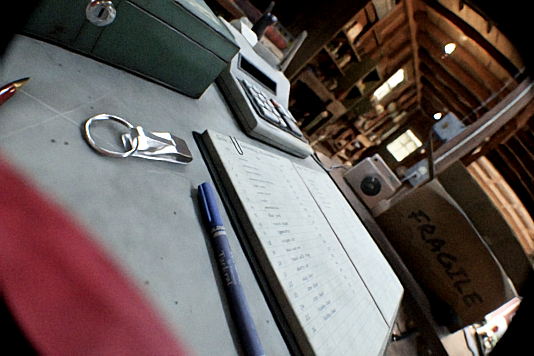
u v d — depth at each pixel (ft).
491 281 1.784
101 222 0.443
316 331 0.614
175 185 0.657
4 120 0.398
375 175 2.377
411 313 1.894
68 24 0.596
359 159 25.519
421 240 2.124
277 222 0.828
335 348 0.622
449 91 15.468
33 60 0.532
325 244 1.003
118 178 0.534
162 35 0.772
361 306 0.887
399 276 1.764
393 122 22.716
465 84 11.892
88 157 0.507
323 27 7.901
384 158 25.299
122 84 0.760
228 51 0.954
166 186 0.630
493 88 9.604
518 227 16.846
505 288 1.710
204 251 0.587
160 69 0.873
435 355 1.739
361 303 0.902
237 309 0.517
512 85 8.677
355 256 1.203
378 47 12.664
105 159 0.538
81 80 0.628
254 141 1.302
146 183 0.587
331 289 0.807
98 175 0.500
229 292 0.541
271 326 0.585
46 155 0.434
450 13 9.071
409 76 16.746
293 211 0.978
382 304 1.073
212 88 1.346
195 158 0.804
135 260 0.448
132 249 0.457
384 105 19.539
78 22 0.607
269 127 1.306
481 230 1.817
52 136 0.467
